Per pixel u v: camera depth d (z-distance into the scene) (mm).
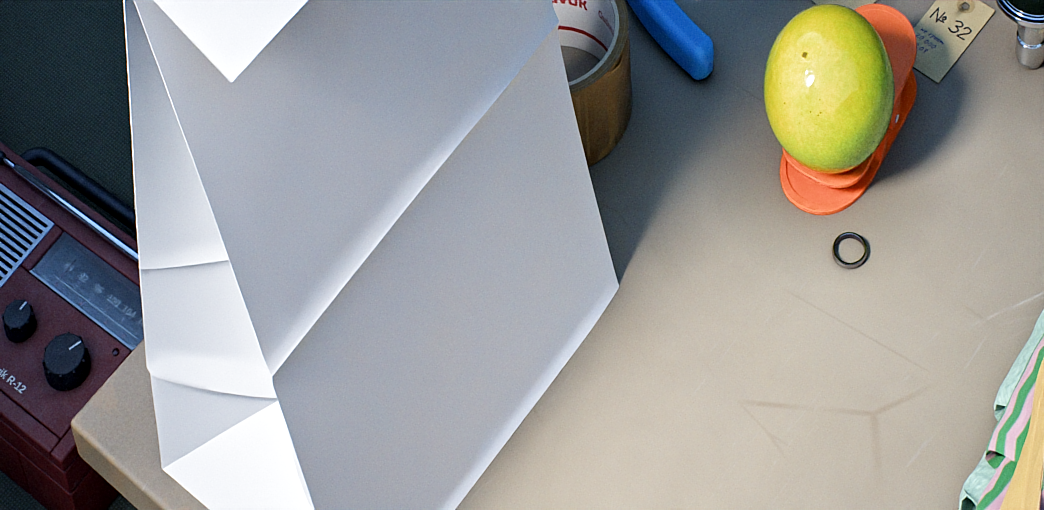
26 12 1931
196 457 1193
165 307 1120
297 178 1048
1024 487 856
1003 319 1212
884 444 1175
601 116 1283
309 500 1097
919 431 1177
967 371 1195
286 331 1060
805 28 1225
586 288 1230
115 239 1669
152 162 1049
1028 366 1153
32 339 1634
